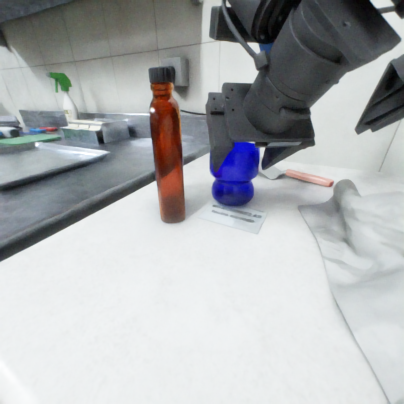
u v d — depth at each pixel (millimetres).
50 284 223
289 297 203
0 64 1295
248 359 156
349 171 516
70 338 173
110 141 848
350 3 139
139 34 778
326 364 154
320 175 496
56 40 994
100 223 328
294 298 201
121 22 795
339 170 524
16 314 194
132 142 835
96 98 1016
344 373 149
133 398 139
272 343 166
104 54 891
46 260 256
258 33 175
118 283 222
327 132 612
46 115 1214
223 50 662
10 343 172
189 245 276
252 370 150
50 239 294
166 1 688
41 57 1092
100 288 217
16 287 221
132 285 219
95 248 274
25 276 234
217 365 153
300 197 394
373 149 577
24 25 1058
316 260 246
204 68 711
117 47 846
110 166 555
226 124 242
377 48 132
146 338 171
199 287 215
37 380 150
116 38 832
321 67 146
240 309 192
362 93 544
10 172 522
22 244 302
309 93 168
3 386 152
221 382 145
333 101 578
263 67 174
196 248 270
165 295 208
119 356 160
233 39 220
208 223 322
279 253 258
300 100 177
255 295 205
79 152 685
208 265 243
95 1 815
